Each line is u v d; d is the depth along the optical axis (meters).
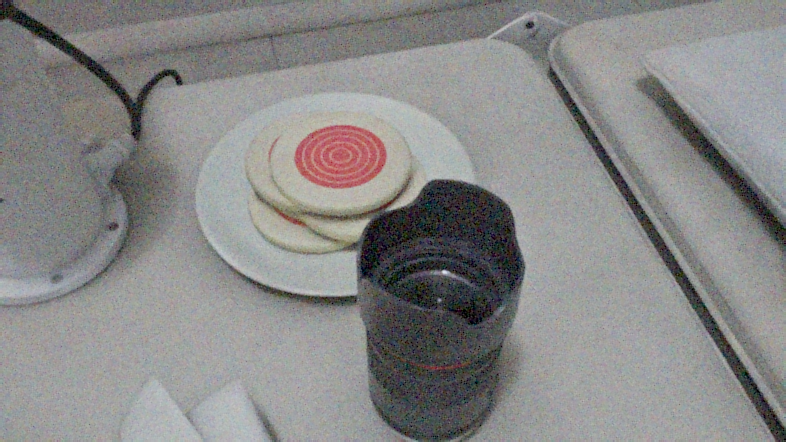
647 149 0.648
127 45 1.702
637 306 0.535
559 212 0.590
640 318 0.528
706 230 0.588
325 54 1.741
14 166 0.461
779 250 0.568
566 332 0.516
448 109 0.664
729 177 0.617
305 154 0.545
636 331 0.520
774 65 0.595
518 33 0.777
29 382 0.486
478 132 0.646
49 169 0.484
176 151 0.627
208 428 0.399
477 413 0.437
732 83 0.595
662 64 0.639
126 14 1.658
